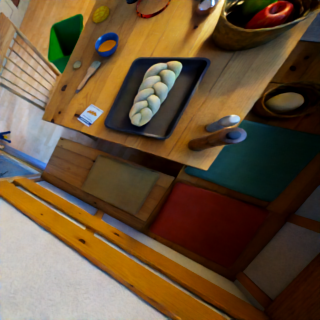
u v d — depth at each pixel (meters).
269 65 0.345
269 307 0.420
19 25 1.767
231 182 0.556
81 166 0.860
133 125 0.465
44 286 0.302
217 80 0.384
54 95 0.602
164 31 0.442
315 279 0.372
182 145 0.409
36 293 0.284
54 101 0.600
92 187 0.787
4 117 1.820
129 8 0.490
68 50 1.141
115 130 0.489
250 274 0.532
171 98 0.424
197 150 0.382
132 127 0.466
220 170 0.572
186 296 0.380
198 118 0.397
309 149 0.480
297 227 0.484
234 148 0.563
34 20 1.688
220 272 0.583
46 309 0.264
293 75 0.527
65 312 0.270
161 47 0.443
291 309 0.381
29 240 0.411
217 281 0.537
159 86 0.382
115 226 0.682
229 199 0.559
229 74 0.374
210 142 0.299
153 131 0.440
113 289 0.352
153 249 0.600
